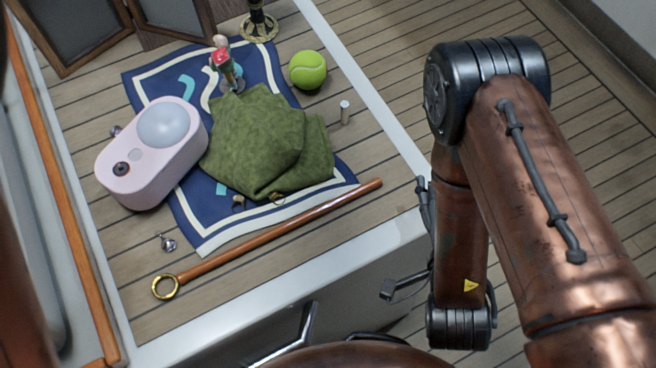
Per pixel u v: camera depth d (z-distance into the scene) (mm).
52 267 828
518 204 399
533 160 403
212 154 884
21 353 217
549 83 471
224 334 777
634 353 322
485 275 612
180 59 1015
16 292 212
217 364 915
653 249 1438
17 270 213
